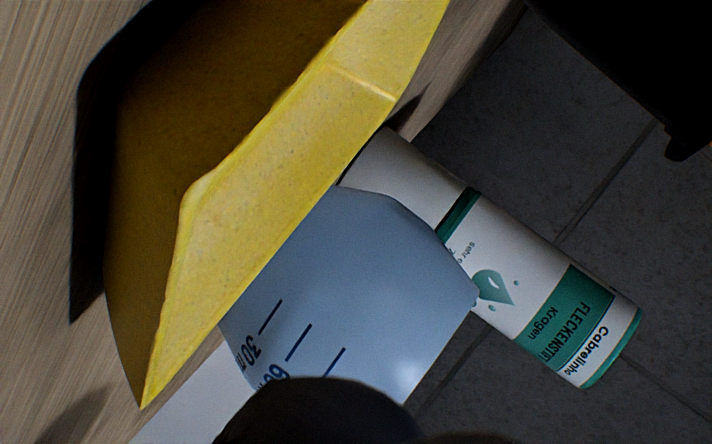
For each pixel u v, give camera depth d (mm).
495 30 601
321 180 232
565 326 413
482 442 58
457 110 753
